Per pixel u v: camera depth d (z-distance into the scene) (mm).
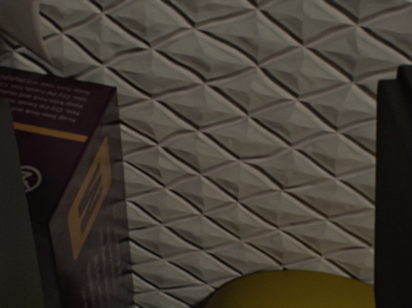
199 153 410
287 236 437
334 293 437
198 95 385
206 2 350
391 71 352
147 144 414
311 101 373
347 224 420
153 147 415
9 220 103
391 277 101
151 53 375
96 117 382
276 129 388
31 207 353
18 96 389
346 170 396
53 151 370
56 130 377
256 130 392
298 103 375
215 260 464
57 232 359
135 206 448
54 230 355
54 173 363
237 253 455
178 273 479
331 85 364
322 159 395
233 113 388
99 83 394
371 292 441
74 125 379
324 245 435
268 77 369
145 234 462
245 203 427
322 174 401
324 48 352
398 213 94
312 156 395
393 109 95
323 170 399
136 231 462
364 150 385
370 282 446
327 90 366
